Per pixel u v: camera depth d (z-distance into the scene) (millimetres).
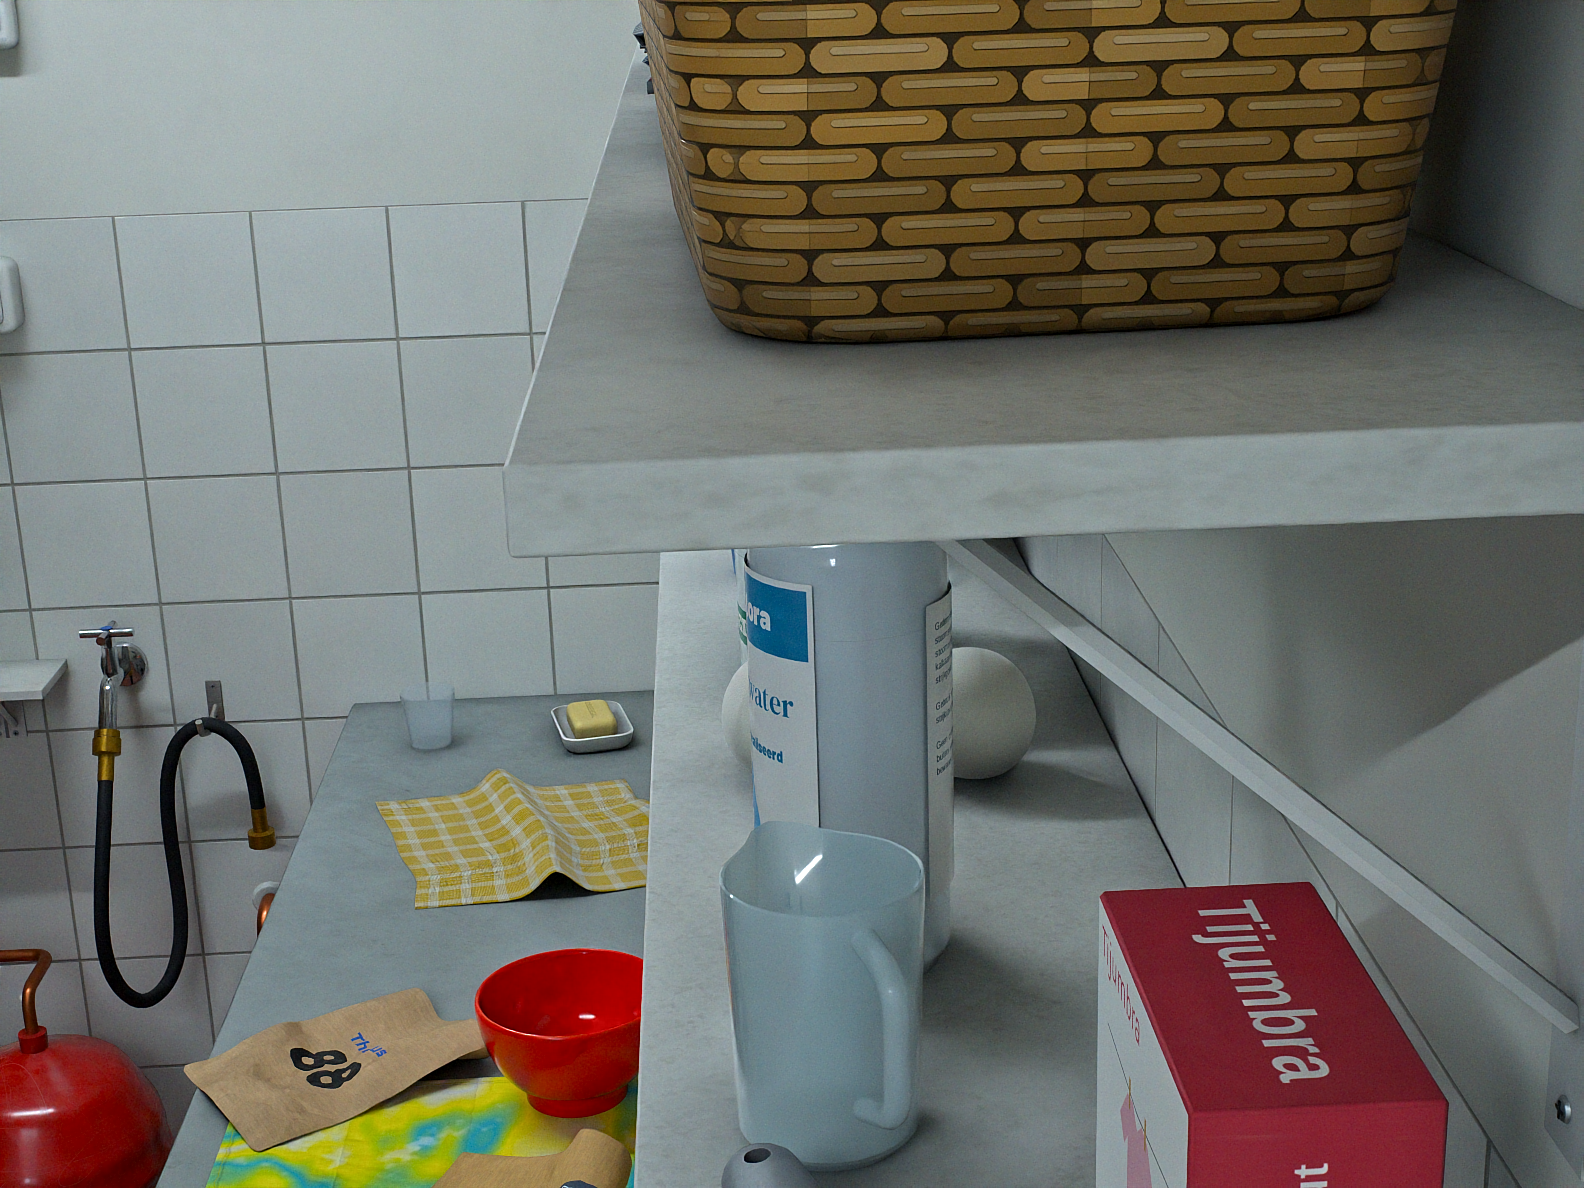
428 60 2450
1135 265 497
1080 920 970
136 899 2735
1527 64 548
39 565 2603
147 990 2773
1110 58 477
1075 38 474
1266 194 493
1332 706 749
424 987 1968
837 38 469
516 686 2673
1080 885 1003
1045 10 471
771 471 411
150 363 2537
